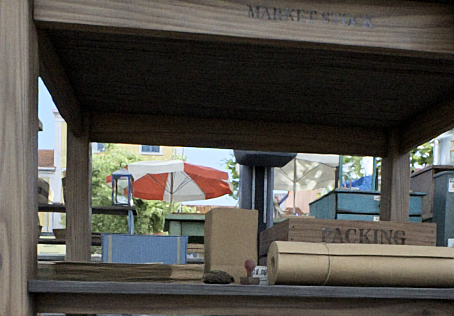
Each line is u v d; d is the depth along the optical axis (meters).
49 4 0.693
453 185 2.417
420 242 1.045
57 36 0.886
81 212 1.249
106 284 0.697
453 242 2.416
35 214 0.724
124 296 0.766
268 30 0.730
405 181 1.346
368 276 0.807
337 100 1.162
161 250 1.042
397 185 1.343
